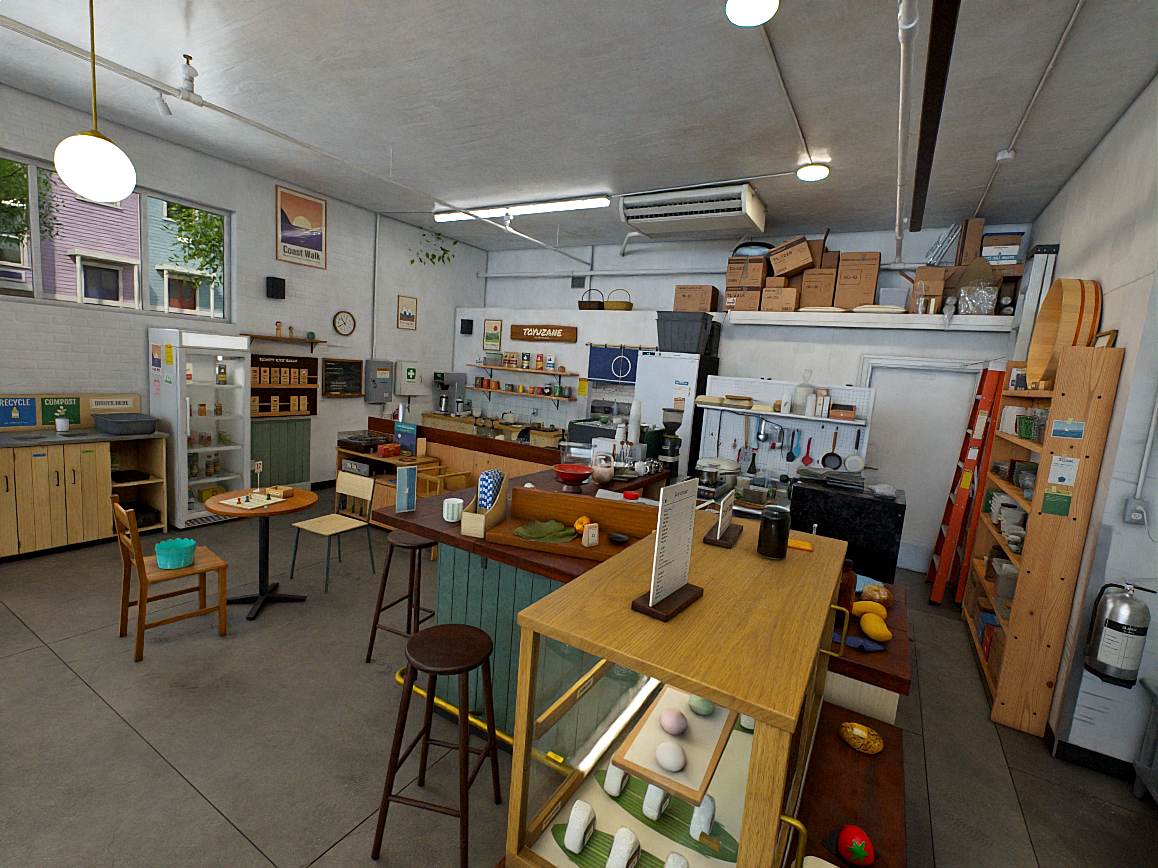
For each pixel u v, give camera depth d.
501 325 7.765
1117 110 3.103
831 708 1.469
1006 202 4.689
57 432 4.336
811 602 1.001
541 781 2.295
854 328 5.433
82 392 4.562
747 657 0.785
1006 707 2.944
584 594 0.956
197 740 2.369
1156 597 2.490
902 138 2.960
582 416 7.172
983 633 3.566
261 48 3.180
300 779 2.203
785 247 5.641
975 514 4.390
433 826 2.034
